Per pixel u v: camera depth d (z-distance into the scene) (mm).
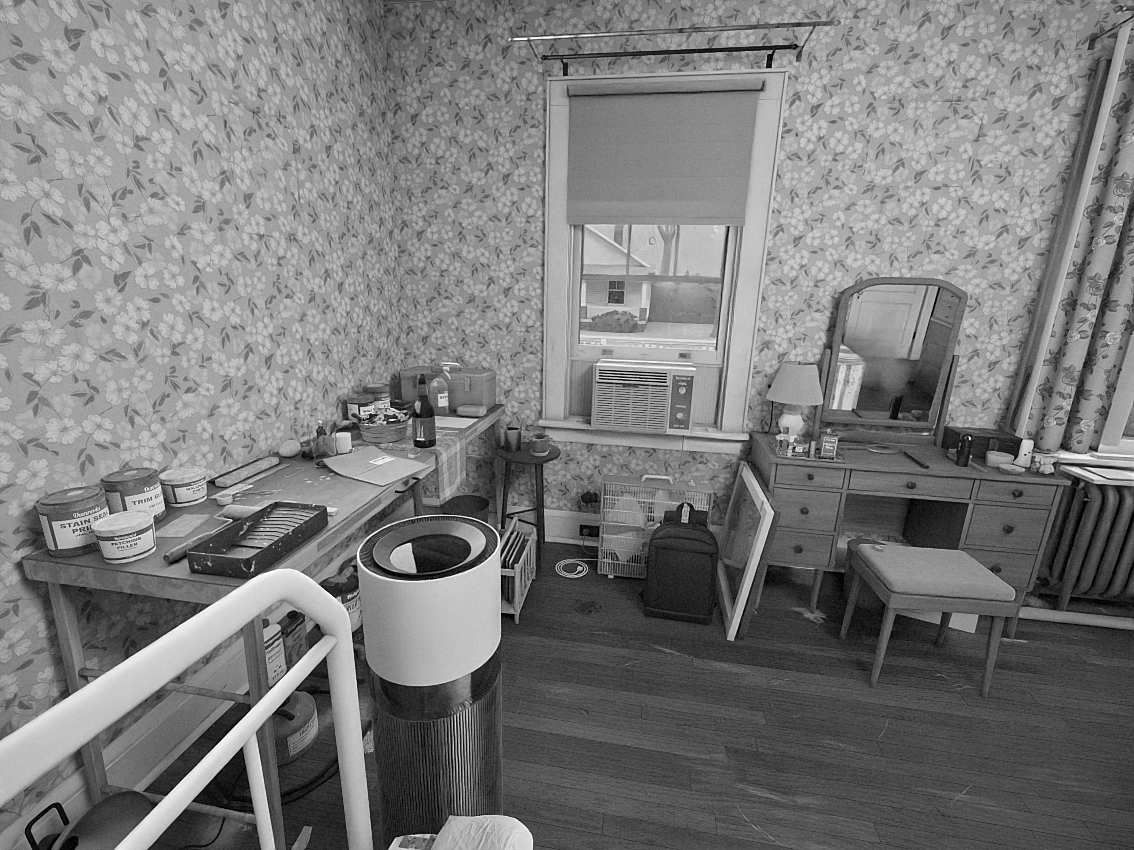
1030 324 2252
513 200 2483
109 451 1290
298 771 1478
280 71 1766
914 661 2004
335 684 614
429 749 839
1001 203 2157
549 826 1345
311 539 1203
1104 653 2082
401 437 1992
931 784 1493
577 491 2818
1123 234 1941
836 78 2142
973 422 2393
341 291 2192
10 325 1075
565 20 2253
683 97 2225
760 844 1316
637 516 2477
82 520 1095
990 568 2088
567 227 2455
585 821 1361
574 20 2247
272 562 1086
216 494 1433
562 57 2201
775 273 2371
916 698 1817
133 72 1285
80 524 1094
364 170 2298
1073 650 2095
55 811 1209
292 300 1901
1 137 1039
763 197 2283
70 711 320
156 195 1365
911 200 2208
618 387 2480
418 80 2416
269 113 1730
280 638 1802
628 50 2242
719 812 1395
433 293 2668
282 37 1764
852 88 2142
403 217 2593
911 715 1741
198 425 1541
